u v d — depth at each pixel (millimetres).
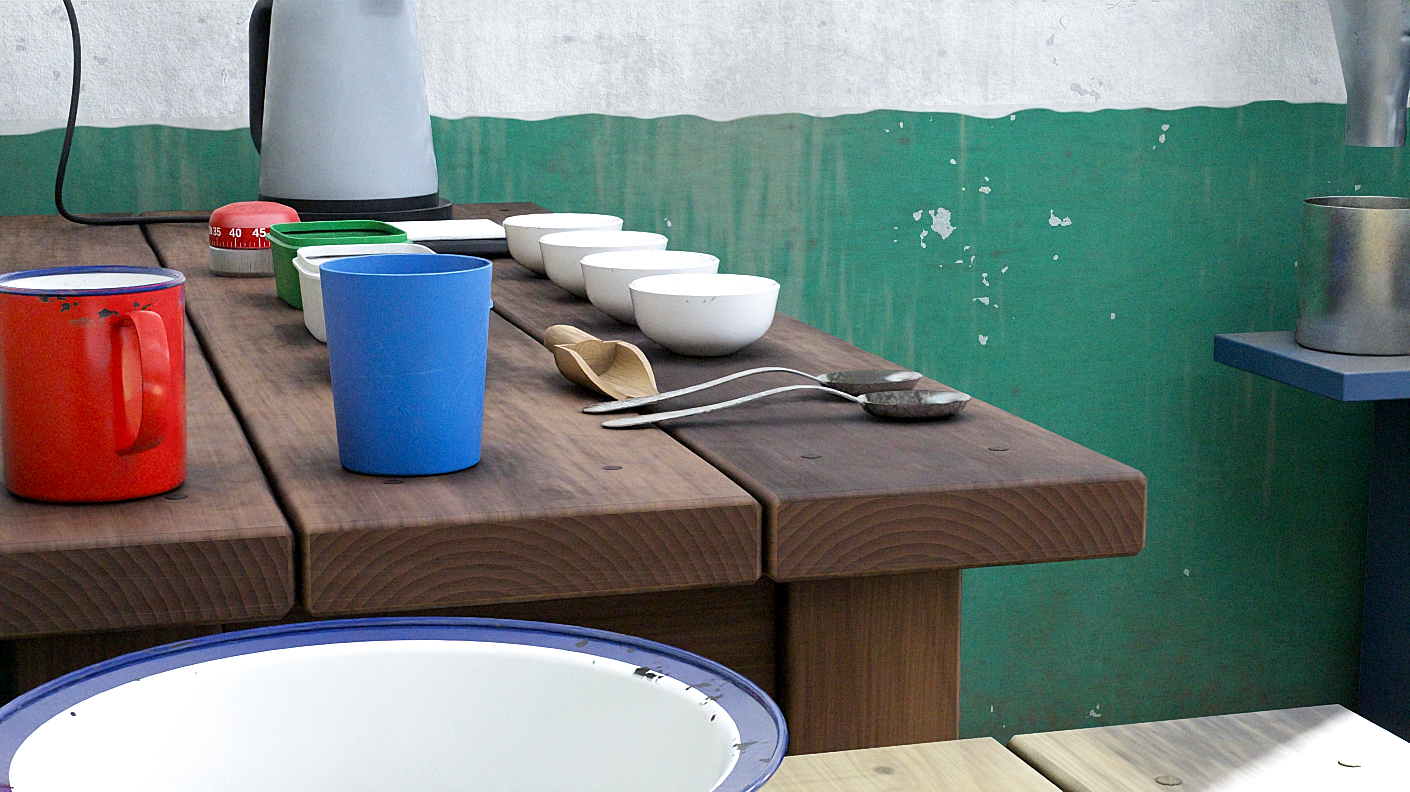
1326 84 2566
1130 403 2565
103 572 925
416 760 786
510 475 1039
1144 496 1051
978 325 2497
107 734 728
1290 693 2688
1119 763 901
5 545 915
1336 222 2345
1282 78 2549
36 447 976
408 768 786
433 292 1016
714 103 2372
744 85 2378
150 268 1034
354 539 951
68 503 985
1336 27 2354
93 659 999
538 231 1687
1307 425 2633
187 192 2239
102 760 724
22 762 672
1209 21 2513
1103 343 2543
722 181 2389
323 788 780
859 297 2453
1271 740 928
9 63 2173
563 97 2327
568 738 773
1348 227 2337
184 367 1009
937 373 2494
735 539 998
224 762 764
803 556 1008
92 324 965
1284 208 2577
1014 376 2520
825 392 1248
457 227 1868
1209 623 2641
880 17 2407
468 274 1025
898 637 1105
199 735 758
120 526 944
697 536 993
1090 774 888
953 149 2455
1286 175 2571
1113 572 2595
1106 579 2594
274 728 774
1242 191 2559
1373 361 2323
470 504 982
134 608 931
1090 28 2475
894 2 2408
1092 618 2598
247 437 1164
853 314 2455
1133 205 2525
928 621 1108
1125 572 2599
